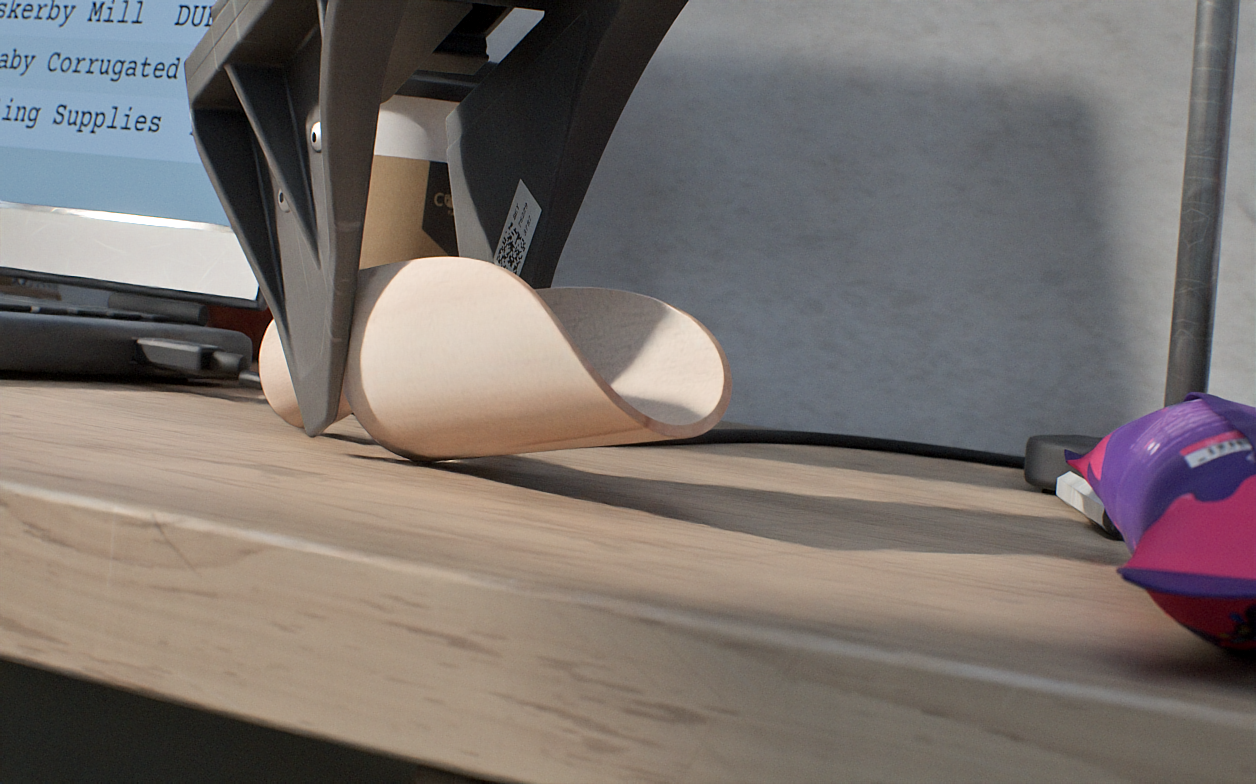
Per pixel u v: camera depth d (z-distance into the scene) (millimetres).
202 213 797
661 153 1005
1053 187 927
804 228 975
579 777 347
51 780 1075
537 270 566
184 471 457
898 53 957
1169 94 906
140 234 808
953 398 945
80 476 421
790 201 978
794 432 862
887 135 959
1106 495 464
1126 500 417
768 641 334
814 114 974
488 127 587
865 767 327
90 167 826
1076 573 479
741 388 988
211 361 705
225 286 784
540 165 565
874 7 962
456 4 556
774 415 981
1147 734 309
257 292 778
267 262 556
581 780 347
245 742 1024
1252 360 890
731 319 990
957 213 945
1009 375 935
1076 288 923
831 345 970
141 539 385
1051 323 927
